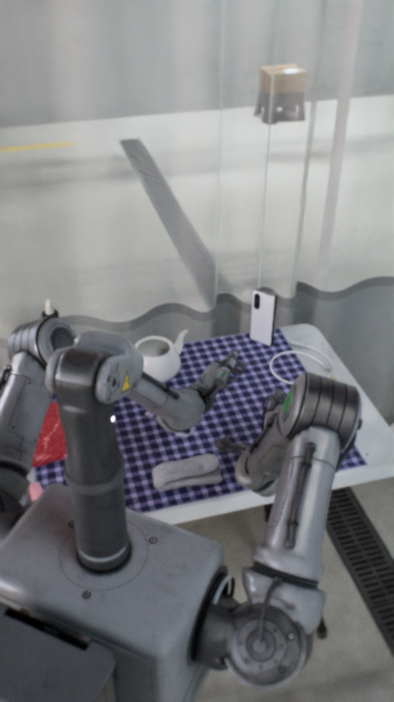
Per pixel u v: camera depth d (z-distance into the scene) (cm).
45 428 157.5
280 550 82.8
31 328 108.3
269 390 171.6
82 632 78.9
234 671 80.5
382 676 190.1
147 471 149.7
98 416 68.8
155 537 86.7
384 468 152.5
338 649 196.3
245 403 167.6
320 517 85.1
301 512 84.6
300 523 84.1
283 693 186.2
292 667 78.6
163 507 141.8
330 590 211.5
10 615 78.5
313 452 86.5
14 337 110.1
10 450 98.6
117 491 76.1
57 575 82.2
